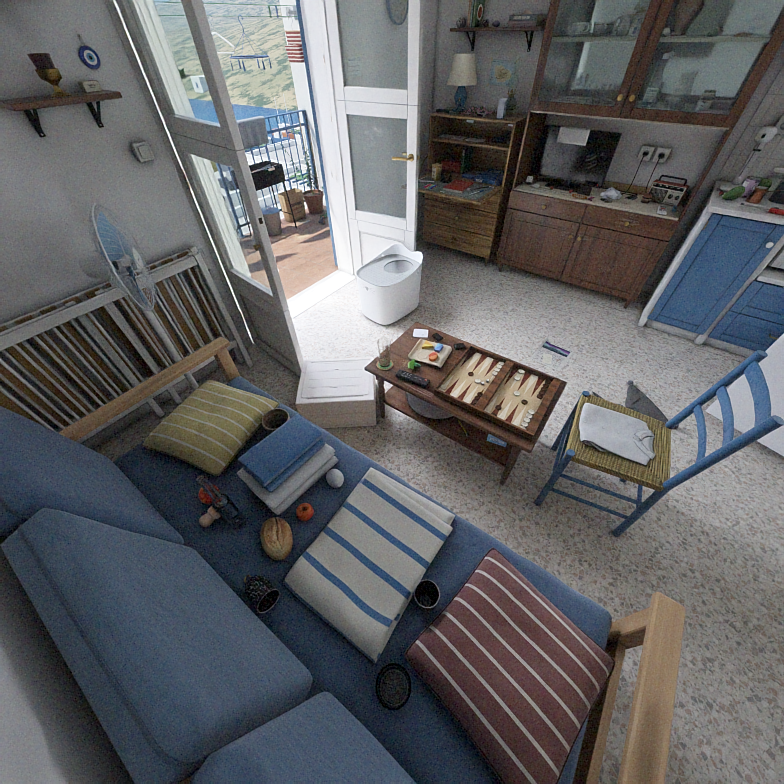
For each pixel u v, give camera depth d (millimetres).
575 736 798
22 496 731
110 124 1467
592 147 2497
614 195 2526
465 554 1149
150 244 1772
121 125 1496
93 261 1321
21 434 943
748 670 1249
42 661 611
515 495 1727
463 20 2552
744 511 1655
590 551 1539
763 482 1758
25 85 1245
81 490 899
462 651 878
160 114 1697
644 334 2602
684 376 2291
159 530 1061
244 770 466
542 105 2334
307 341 2599
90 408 1774
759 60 1732
